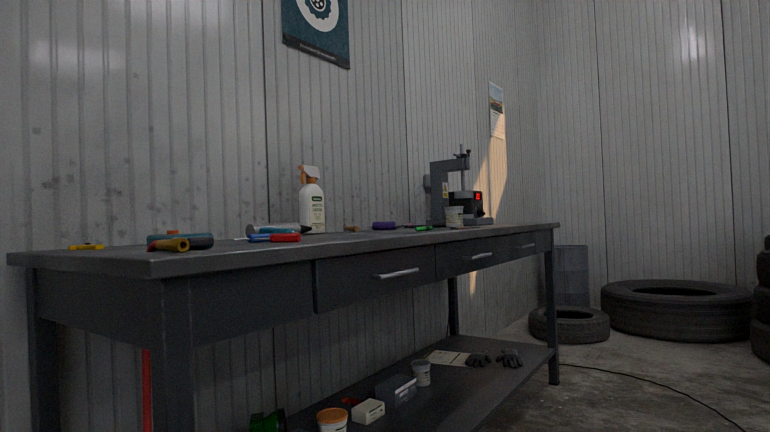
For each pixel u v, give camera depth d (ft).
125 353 4.041
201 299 2.279
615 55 13.657
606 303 11.287
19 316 3.409
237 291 2.459
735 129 11.927
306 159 6.039
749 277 11.788
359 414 5.100
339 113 6.638
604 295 11.423
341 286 3.152
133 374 4.090
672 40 12.759
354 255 3.285
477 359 7.048
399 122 7.976
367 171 7.146
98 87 3.940
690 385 7.371
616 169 13.691
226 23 5.071
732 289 10.586
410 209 8.165
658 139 13.012
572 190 14.471
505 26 12.796
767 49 11.491
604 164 13.892
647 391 7.216
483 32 11.403
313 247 2.803
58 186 3.661
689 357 8.780
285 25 5.785
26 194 3.478
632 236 13.453
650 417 6.293
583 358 9.033
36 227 3.524
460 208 6.485
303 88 6.043
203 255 2.180
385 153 7.579
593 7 14.006
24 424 3.400
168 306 2.122
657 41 12.983
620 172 13.626
